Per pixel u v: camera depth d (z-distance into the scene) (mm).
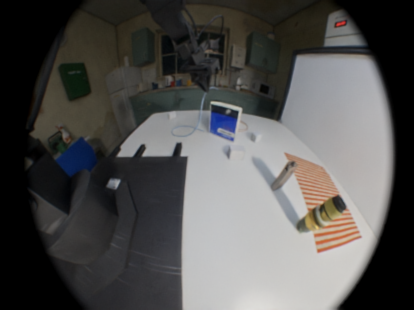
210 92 1317
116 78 821
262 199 181
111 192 108
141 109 1318
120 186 134
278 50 930
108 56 653
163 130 392
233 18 801
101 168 162
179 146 273
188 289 61
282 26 600
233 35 1039
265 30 865
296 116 494
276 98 1403
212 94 1338
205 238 125
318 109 295
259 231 130
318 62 189
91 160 423
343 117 144
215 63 175
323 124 277
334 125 204
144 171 185
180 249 91
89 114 660
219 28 991
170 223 117
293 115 524
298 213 139
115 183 135
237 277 76
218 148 312
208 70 188
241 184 212
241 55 1171
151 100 1265
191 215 154
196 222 146
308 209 138
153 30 806
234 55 1181
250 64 1275
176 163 214
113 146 1335
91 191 56
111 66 821
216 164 258
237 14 736
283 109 620
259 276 71
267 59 1092
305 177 221
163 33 971
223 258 101
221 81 1568
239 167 254
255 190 199
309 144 401
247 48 1133
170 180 177
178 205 142
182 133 374
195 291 60
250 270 81
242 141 358
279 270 69
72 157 220
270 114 1551
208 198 184
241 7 593
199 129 398
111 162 186
